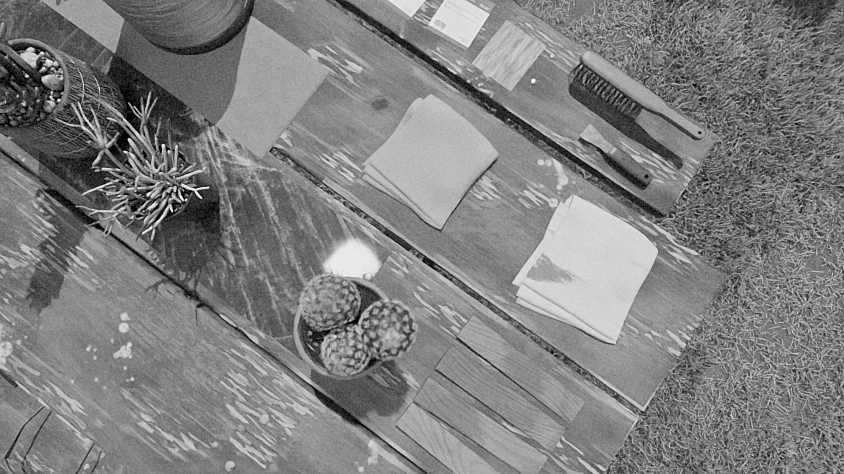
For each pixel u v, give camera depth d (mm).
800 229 1334
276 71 599
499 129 589
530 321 560
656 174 897
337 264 568
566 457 541
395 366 555
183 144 588
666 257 568
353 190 580
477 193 579
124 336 561
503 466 540
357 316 455
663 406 1252
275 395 588
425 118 573
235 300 564
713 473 1257
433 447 538
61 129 503
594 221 568
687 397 1281
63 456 841
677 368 1272
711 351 1295
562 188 618
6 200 620
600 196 578
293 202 578
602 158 901
